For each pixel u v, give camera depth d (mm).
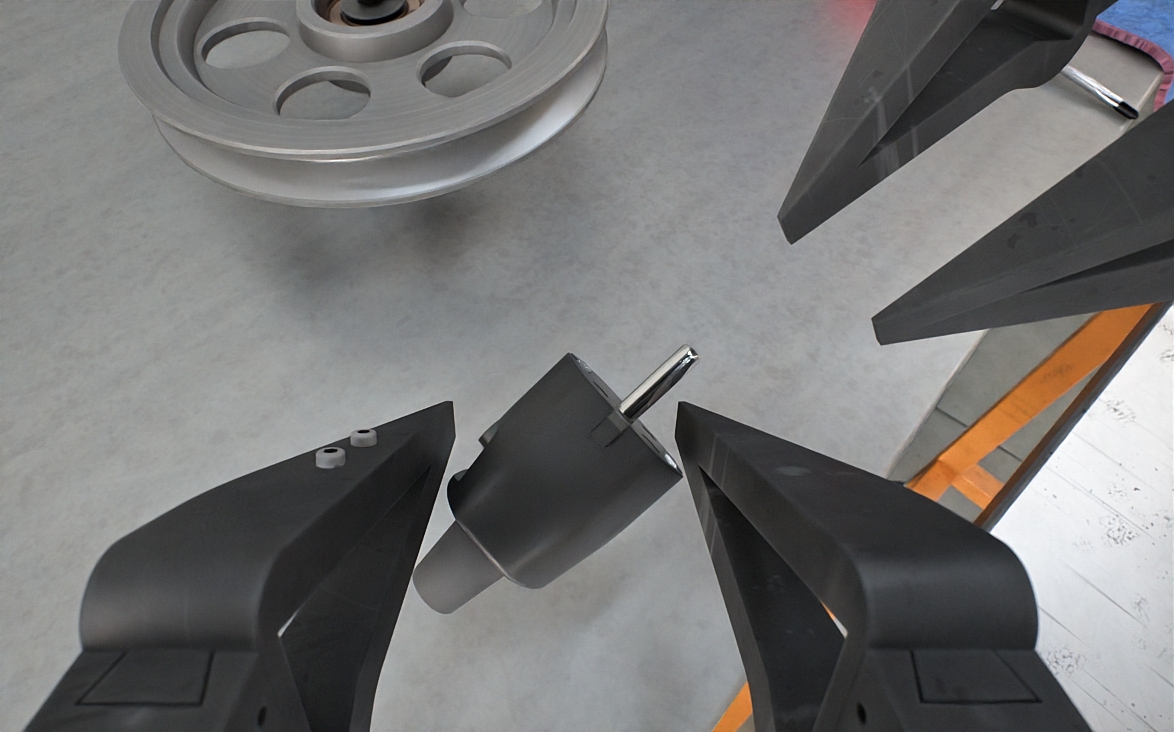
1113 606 264
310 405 244
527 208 301
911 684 67
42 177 318
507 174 314
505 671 193
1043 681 67
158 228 297
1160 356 330
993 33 129
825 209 130
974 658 69
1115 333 628
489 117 221
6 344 262
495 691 190
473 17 273
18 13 402
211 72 254
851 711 74
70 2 408
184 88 237
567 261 282
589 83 265
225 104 231
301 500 86
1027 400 749
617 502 121
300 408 244
